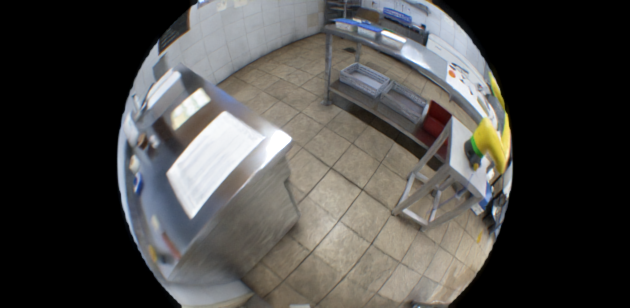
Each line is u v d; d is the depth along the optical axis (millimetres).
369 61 2338
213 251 444
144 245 232
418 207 1252
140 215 322
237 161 440
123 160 354
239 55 2092
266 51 2438
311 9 2336
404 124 1370
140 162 443
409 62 861
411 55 885
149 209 347
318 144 1558
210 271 487
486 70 1002
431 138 1303
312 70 2152
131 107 618
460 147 623
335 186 1367
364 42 971
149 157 455
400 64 2384
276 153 454
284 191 650
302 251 1125
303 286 988
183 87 674
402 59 882
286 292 958
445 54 1560
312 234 1188
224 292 625
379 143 1563
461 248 978
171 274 252
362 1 2202
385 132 1627
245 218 515
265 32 2123
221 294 576
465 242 998
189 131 504
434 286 843
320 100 1839
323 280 1012
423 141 1285
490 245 758
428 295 802
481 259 730
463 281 696
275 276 1022
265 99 1870
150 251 217
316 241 1162
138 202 348
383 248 1113
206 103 572
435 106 1338
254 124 502
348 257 1096
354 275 1023
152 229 312
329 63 1381
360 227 1204
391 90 1588
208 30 1326
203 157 447
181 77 755
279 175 545
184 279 335
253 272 1026
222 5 1104
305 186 1369
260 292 943
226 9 1237
